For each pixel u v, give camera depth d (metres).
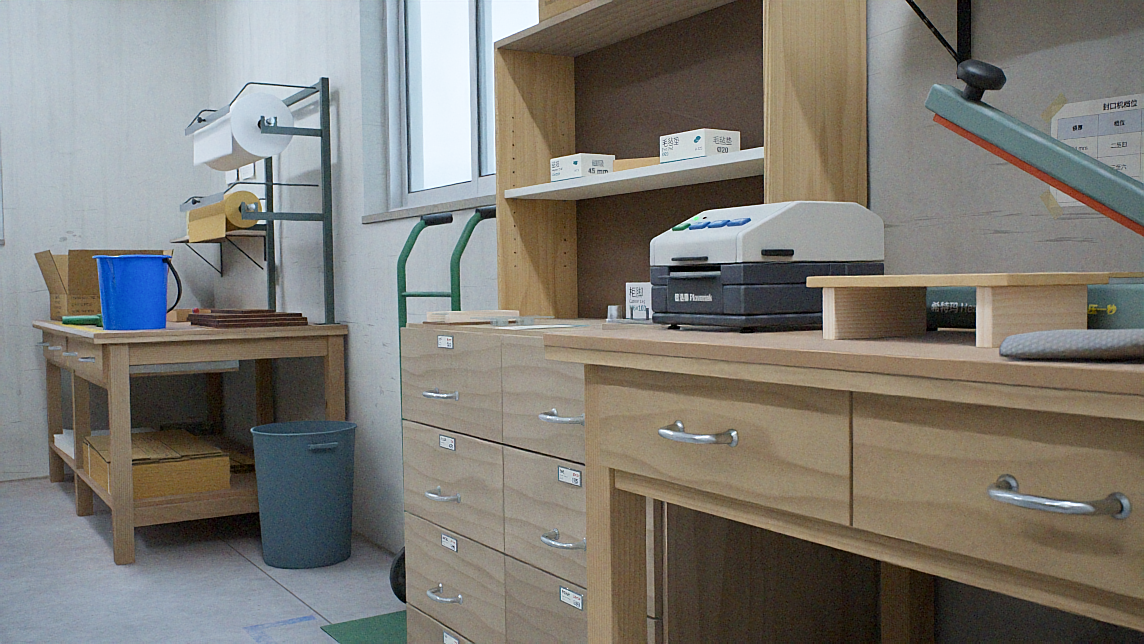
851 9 1.852
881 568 1.799
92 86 5.528
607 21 2.305
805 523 1.136
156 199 5.707
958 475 0.939
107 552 3.908
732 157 1.867
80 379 4.517
